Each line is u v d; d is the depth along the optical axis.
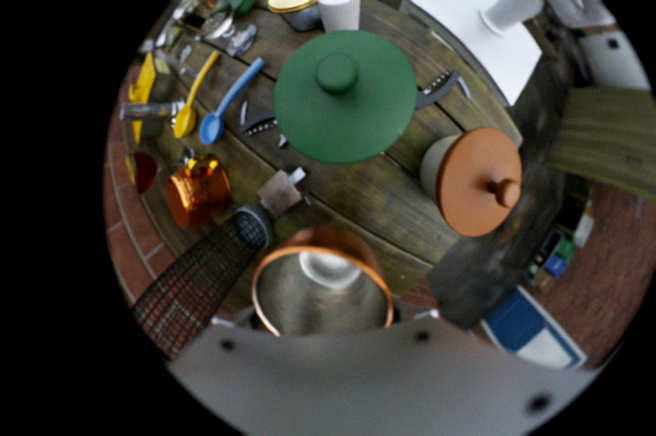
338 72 0.071
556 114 1.136
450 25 0.252
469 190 0.134
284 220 0.184
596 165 0.544
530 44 0.273
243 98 0.146
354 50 0.091
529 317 1.298
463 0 0.221
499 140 0.128
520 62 0.294
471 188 0.133
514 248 1.514
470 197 0.136
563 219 1.674
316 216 0.208
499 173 0.135
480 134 0.125
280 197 0.165
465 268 1.417
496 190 0.117
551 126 1.162
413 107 0.112
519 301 1.662
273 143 0.173
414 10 0.254
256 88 0.147
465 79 0.184
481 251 1.389
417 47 0.164
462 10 0.235
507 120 0.209
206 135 0.132
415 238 0.238
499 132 0.127
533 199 1.358
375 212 0.218
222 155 0.161
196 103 0.120
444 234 0.245
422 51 0.167
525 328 1.216
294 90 0.094
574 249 1.200
